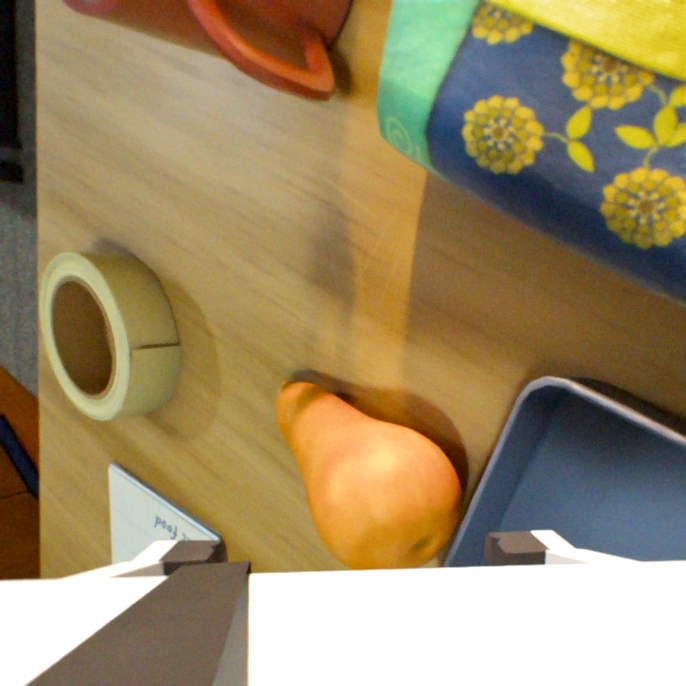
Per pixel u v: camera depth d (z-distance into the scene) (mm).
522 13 161
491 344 237
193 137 303
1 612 63
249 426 342
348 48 237
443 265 239
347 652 54
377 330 268
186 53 290
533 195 168
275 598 67
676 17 144
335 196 261
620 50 152
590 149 158
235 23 206
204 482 386
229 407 348
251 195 291
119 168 346
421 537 229
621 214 157
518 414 202
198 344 349
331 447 237
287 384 292
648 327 200
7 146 1696
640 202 154
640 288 198
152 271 355
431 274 244
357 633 58
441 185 230
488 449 251
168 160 319
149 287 347
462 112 171
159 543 120
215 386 351
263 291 304
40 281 440
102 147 350
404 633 58
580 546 234
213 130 293
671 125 150
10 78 1611
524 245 217
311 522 334
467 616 61
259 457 345
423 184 234
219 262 318
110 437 444
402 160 237
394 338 264
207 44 214
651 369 203
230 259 312
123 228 361
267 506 353
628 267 166
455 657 53
